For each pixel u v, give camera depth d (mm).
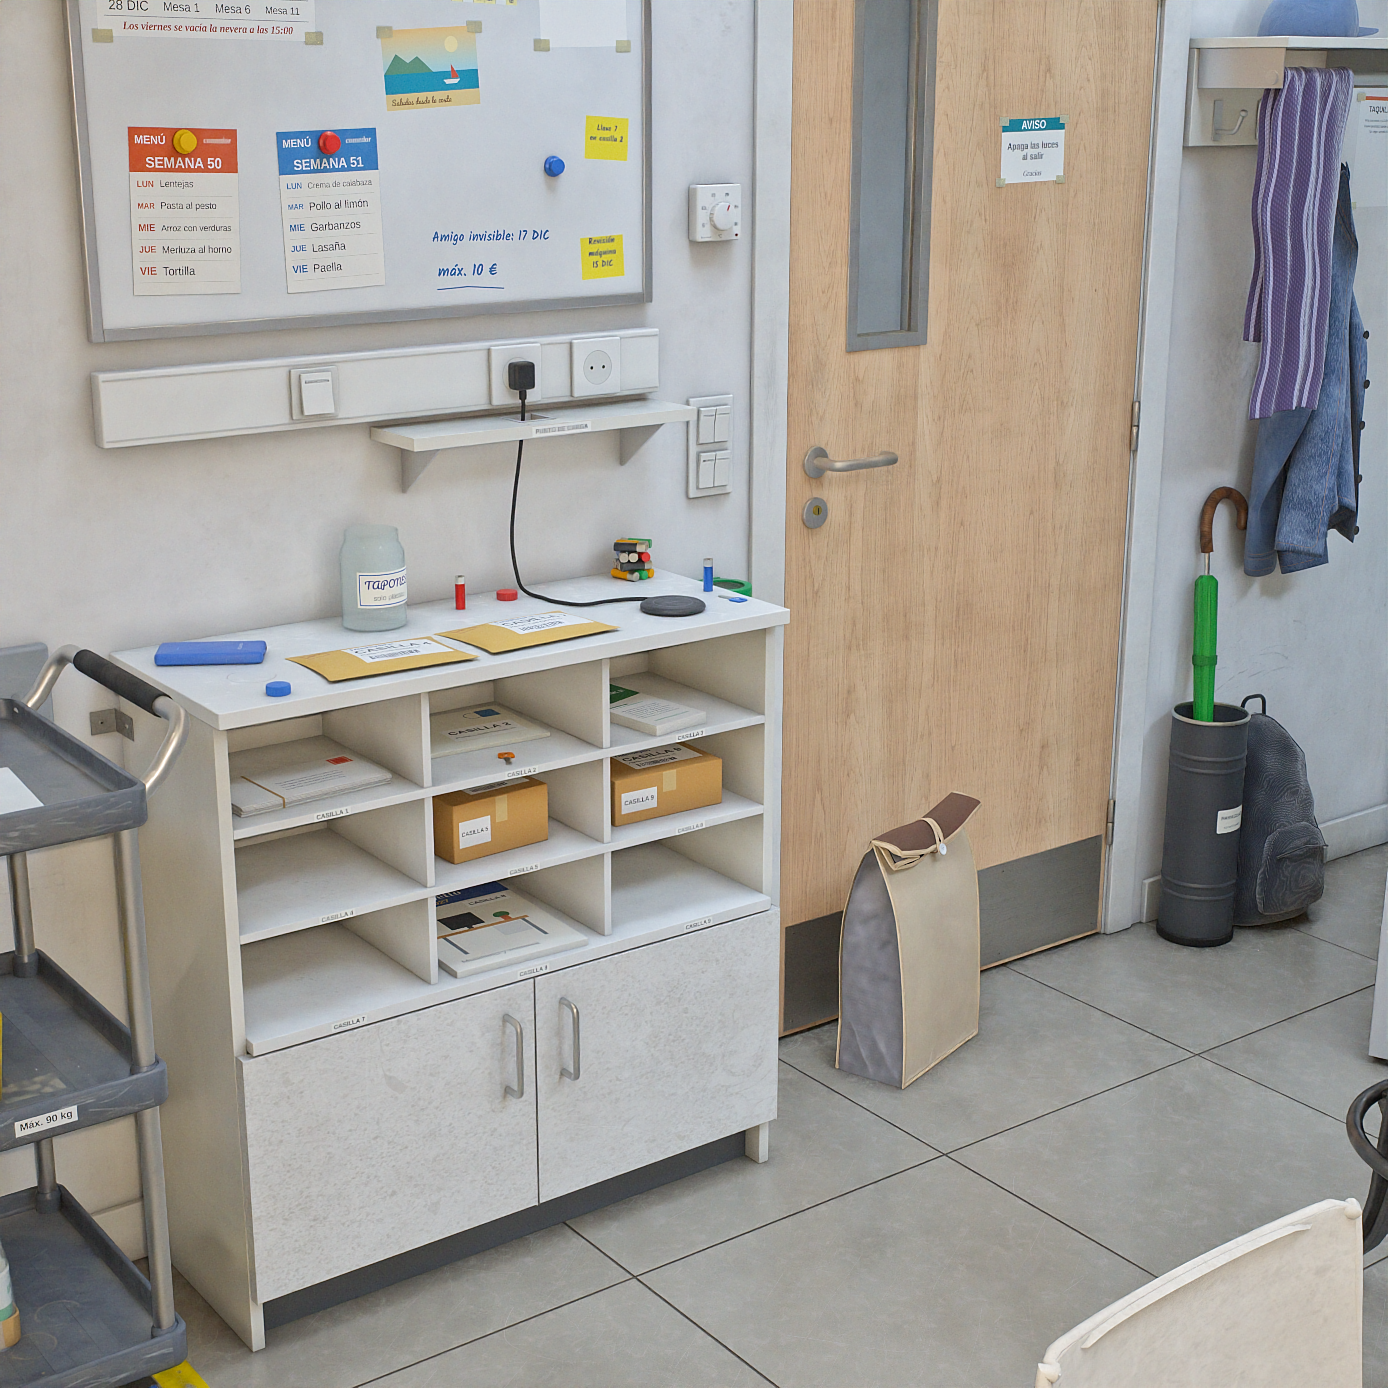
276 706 2572
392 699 2797
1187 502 4037
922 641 3698
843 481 3503
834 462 3411
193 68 2674
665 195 3161
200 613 2865
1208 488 4065
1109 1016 3814
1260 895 4160
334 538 2961
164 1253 2470
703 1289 2952
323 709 2612
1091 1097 3512
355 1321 2874
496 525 3116
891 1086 3548
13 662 2701
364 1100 2792
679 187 3173
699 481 3305
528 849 2946
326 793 2729
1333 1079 3574
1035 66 3547
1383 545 4447
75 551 2740
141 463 2766
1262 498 4044
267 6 2713
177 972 2797
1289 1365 1614
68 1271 2669
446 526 3065
